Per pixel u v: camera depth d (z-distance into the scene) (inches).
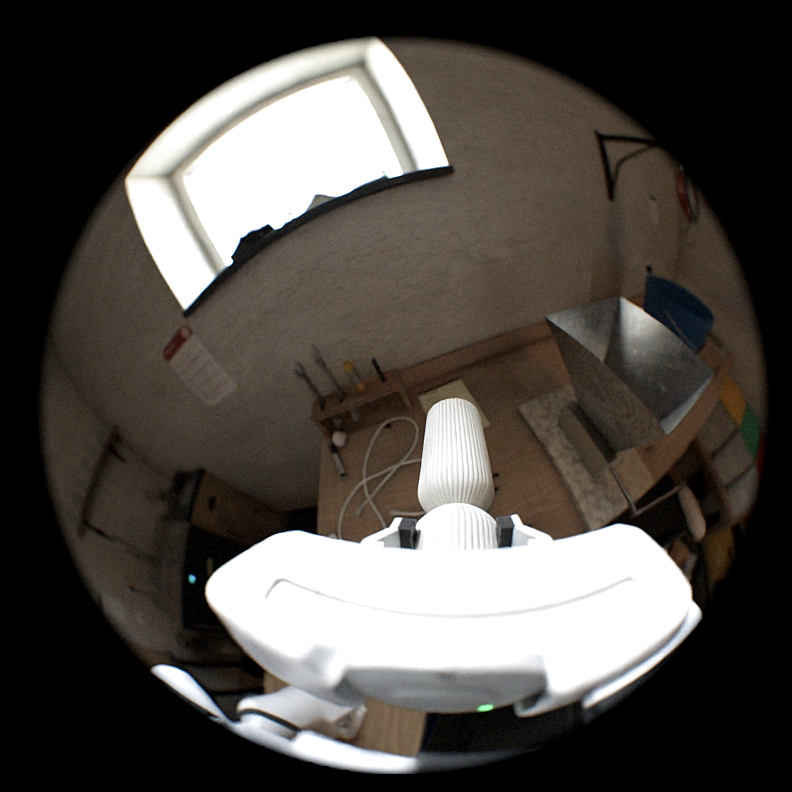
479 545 4.31
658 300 10.57
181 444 28.75
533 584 2.02
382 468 21.74
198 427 26.94
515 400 21.65
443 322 23.47
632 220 11.73
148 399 19.96
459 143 9.45
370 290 19.58
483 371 26.05
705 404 8.52
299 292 18.12
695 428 8.74
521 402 21.21
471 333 25.04
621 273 18.99
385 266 18.10
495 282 20.57
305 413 29.56
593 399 10.86
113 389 15.09
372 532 17.43
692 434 8.81
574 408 14.62
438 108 6.31
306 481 43.71
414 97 5.46
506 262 18.90
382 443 23.89
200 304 15.10
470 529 4.64
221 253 18.64
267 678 6.44
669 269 15.79
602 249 16.67
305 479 43.01
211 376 21.59
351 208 13.57
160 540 23.32
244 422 28.42
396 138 13.11
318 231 14.45
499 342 25.65
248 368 22.49
